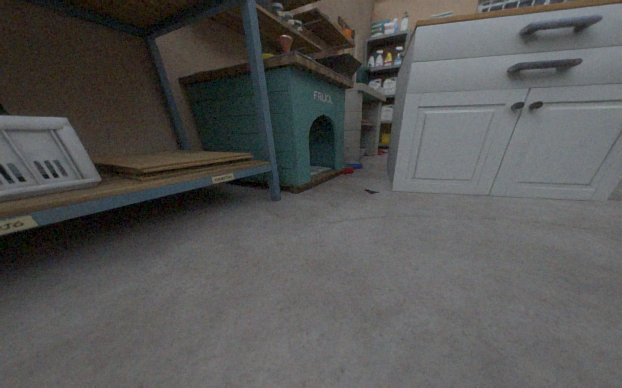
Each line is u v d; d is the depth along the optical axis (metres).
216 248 0.500
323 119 1.187
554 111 0.690
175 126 0.924
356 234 0.558
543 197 0.815
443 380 0.231
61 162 0.378
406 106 0.779
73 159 0.388
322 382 0.231
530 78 0.668
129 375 0.240
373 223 0.623
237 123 0.897
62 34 0.639
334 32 1.679
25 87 0.602
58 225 0.639
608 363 0.245
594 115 0.672
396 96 1.201
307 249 0.491
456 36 0.662
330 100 0.966
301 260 0.449
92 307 0.335
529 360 0.250
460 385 0.226
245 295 0.355
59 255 0.480
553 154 0.744
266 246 0.506
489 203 0.776
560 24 0.576
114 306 0.336
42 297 0.357
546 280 0.380
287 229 0.592
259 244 0.515
